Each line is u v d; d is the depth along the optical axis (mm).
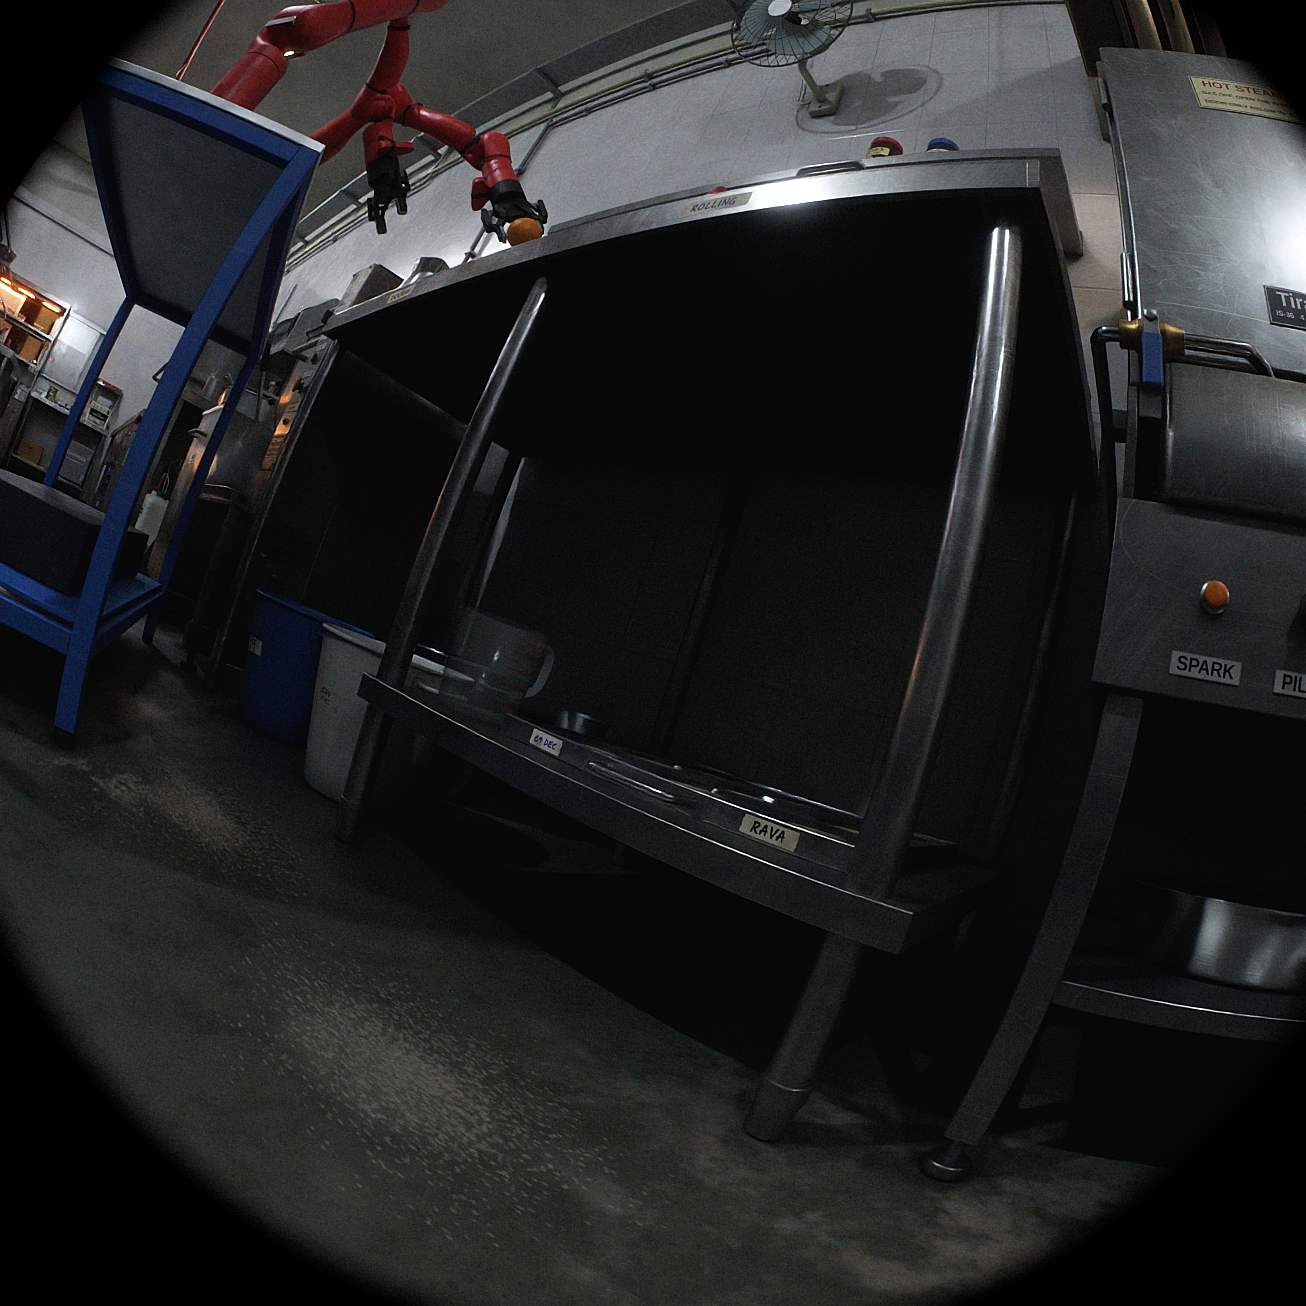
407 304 1209
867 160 1202
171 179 756
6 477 616
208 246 984
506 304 1122
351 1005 420
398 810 999
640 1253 241
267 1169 199
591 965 706
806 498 1376
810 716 1224
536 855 1123
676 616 1457
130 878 406
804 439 1297
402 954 553
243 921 460
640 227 789
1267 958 337
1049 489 1068
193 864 505
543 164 2642
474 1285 178
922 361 909
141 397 5925
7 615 496
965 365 876
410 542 1759
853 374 1012
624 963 745
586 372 1309
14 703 544
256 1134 222
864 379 1015
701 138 2047
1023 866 930
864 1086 531
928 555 1196
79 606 561
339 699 952
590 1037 523
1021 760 920
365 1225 194
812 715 1223
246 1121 228
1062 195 1041
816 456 1353
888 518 1262
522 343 907
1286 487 362
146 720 826
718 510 1486
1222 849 745
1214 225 491
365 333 1397
